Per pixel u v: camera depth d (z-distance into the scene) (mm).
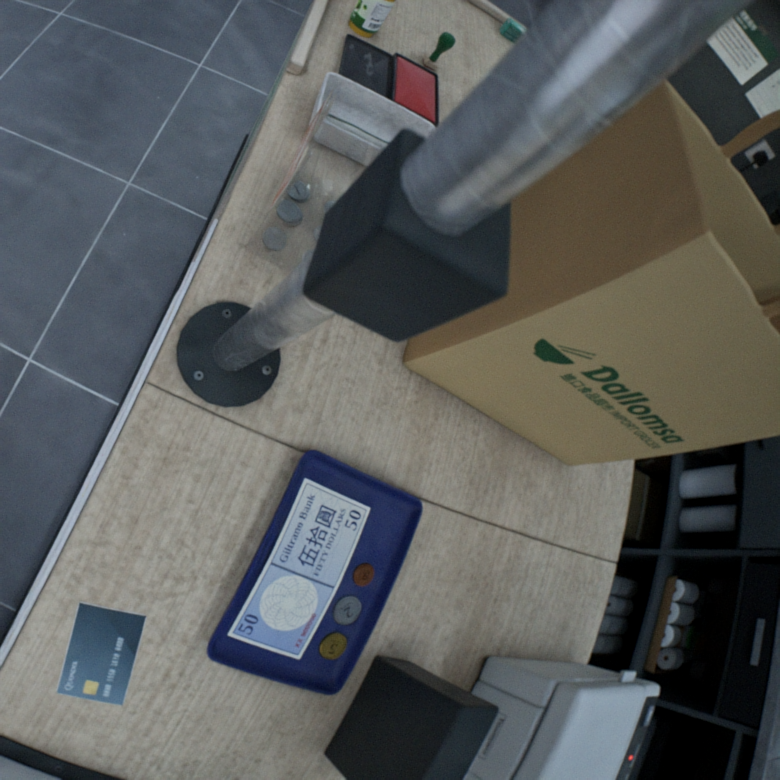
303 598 309
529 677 226
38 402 1166
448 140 111
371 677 277
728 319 134
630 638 843
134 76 1604
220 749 256
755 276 186
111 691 272
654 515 987
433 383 394
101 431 1157
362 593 314
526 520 347
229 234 427
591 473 370
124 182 1432
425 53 565
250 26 1790
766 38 412
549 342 254
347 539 330
